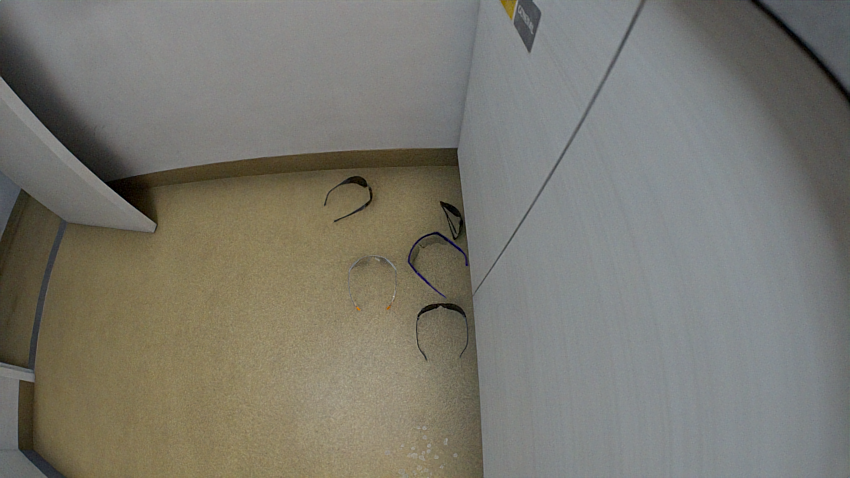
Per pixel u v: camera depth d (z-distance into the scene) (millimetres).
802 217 57
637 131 161
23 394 477
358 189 1041
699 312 115
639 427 148
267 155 977
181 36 512
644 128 154
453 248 950
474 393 762
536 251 350
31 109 451
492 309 568
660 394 135
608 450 175
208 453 637
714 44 86
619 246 190
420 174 1073
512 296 445
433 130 926
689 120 116
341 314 852
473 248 759
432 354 809
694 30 95
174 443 631
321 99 783
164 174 985
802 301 56
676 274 134
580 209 245
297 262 918
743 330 85
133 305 818
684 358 122
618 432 169
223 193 1033
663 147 140
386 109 837
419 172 1077
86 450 525
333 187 1044
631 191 174
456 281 903
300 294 873
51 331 708
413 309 864
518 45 354
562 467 241
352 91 768
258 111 791
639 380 157
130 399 668
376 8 553
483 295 648
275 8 516
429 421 727
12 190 888
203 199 1021
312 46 625
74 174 550
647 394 147
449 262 930
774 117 64
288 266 912
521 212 400
